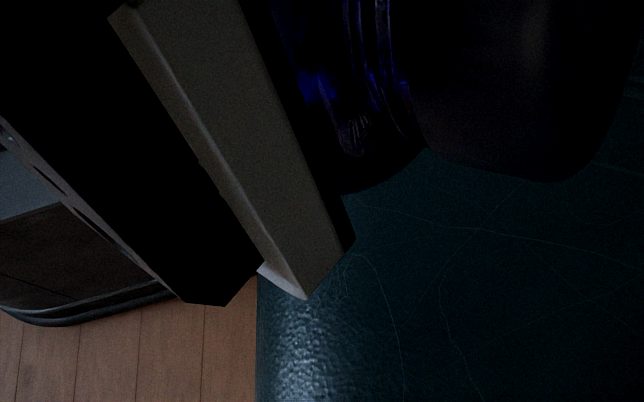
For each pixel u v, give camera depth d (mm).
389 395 223
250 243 56
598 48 59
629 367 209
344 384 229
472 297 226
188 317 793
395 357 226
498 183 236
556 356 215
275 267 59
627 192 225
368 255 239
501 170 66
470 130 61
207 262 53
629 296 215
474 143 62
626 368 209
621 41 68
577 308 218
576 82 56
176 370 777
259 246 56
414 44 57
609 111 73
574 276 221
